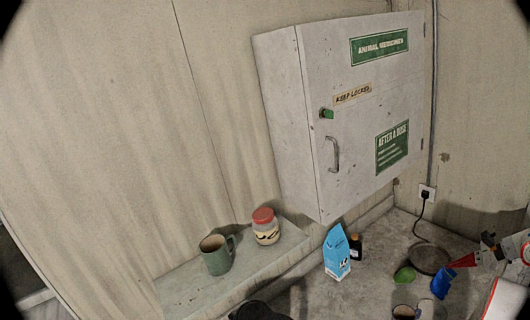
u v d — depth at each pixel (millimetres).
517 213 906
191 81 681
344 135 732
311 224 1114
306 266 1144
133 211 682
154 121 655
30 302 688
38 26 460
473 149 989
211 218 826
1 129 467
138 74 605
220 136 769
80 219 609
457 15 848
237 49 728
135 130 635
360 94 725
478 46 832
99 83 563
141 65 603
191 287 714
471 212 1086
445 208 1197
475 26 812
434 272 993
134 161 652
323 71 627
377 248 1205
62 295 619
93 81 554
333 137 709
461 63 908
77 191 591
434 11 898
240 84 762
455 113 1002
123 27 558
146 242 724
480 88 884
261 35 688
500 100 837
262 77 766
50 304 710
